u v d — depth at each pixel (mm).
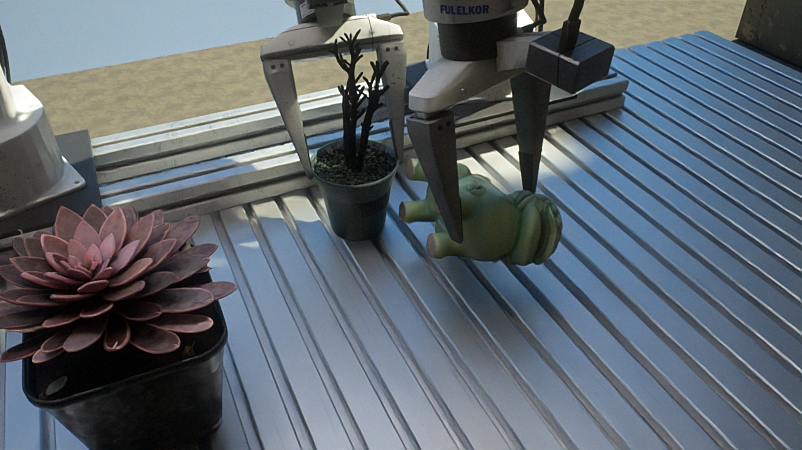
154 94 2568
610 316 590
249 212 738
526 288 637
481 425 501
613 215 710
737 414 507
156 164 778
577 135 846
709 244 668
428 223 700
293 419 521
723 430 495
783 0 2684
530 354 556
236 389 544
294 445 488
